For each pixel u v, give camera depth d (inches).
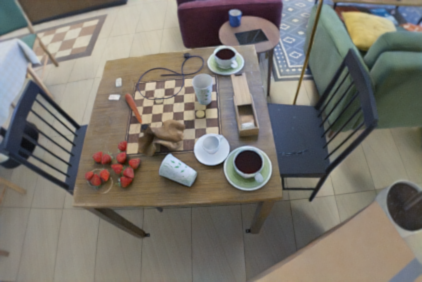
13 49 56.94
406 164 62.68
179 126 37.26
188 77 44.07
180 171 32.63
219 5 65.93
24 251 58.13
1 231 61.18
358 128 36.24
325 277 31.06
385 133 68.19
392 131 68.34
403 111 53.78
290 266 32.39
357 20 60.90
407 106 51.94
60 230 60.92
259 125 38.11
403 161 63.23
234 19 61.82
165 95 42.40
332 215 58.29
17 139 36.47
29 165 38.05
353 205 58.90
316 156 47.06
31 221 62.46
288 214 59.57
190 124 39.08
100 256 57.26
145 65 46.64
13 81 56.56
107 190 34.63
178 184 34.40
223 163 35.47
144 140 36.77
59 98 85.12
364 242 32.74
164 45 93.79
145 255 57.07
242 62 44.10
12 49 56.60
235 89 39.90
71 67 93.22
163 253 57.12
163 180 34.84
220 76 43.64
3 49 56.28
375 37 57.27
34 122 80.62
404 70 42.25
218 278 53.50
